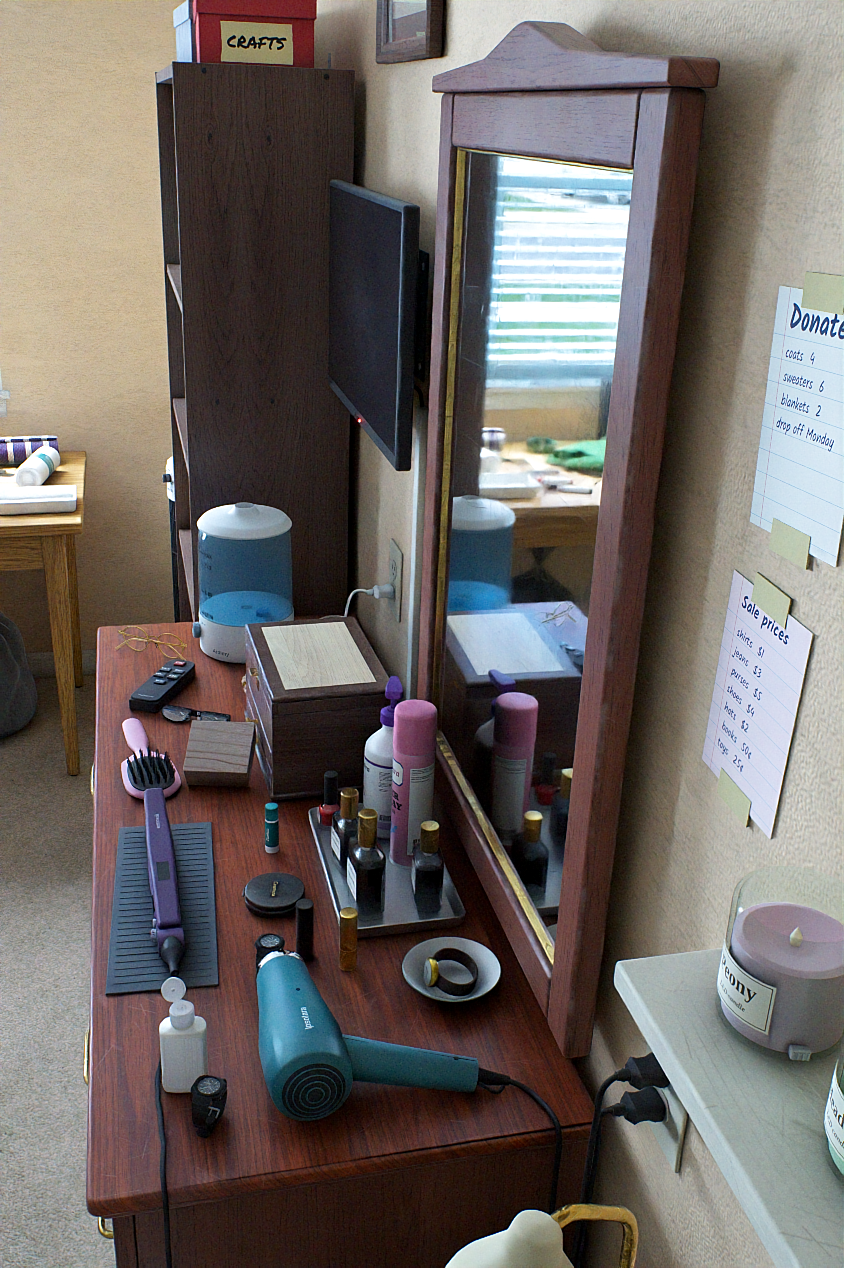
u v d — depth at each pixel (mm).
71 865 2981
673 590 980
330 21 2306
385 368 1617
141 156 3409
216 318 2105
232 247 2065
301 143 2024
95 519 3791
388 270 1564
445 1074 1159
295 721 1615
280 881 1461
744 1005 669
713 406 895
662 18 939
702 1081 655
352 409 1874
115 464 3737
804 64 752
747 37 817
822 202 742
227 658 2061
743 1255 929
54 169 3371
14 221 3400
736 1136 620
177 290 2379
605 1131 1207
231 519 2009
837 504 741
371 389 1717
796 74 761
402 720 1439
